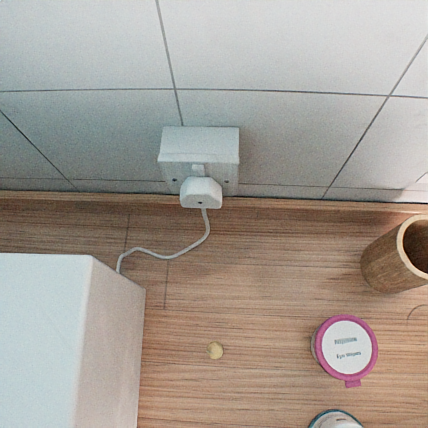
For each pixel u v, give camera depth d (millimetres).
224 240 566
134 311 459
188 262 556
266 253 555
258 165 436
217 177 376
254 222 575
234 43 254
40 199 544
